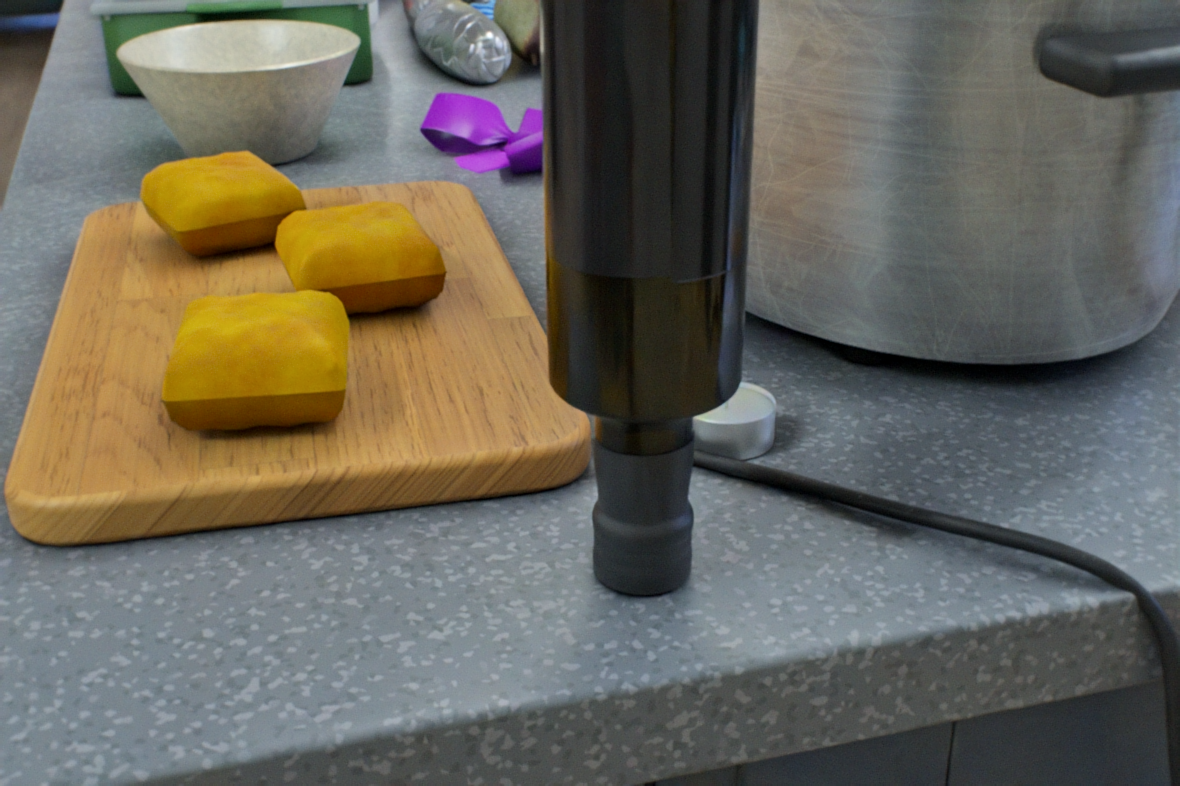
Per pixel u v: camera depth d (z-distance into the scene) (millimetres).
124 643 429
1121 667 463
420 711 399
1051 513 497
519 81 1099
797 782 464
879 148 550
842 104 551
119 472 488
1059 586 455
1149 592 452
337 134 960
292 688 409
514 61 1164
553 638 431
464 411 530
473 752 403
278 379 497
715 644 427
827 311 592
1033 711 480
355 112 1014
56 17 6238
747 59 375
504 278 657
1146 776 511
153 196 689
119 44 1041
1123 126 533
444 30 1102
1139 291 576
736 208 391
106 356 578
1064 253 552
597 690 408
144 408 534
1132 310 579
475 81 1080
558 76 376
